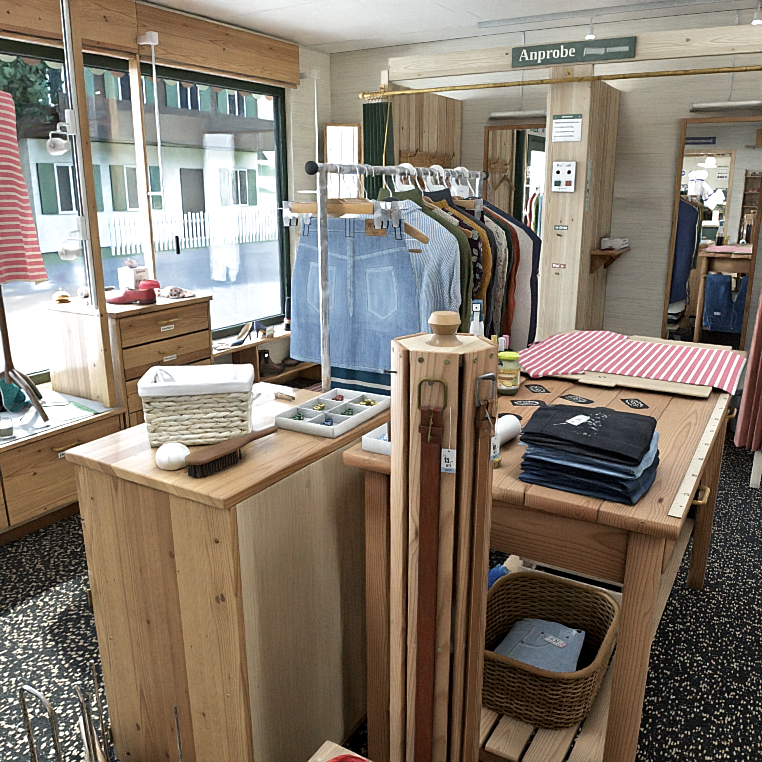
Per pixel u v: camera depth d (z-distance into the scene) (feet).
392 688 4.181
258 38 14.731
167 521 4.465
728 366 6.796
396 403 3.632
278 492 4.524
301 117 16.746
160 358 11.263
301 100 16.655
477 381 3.408
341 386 7.200
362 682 5.911
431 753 3.976
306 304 6.883
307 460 4.758
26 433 9.539
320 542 5.040
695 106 13.281
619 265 14.942
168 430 4.854
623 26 13.793
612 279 15.088
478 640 3.881
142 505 4.564
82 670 6.992
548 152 11.754
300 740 5.174
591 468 4.031
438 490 3.526
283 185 16.783
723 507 10.604
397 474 3.712
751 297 13.756
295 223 6.476
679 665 7.054
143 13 12.173
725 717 6.326
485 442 3.549
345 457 4.807
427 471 3.516
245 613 4.396
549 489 4.197
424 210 6.987
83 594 8.336
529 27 14.409
